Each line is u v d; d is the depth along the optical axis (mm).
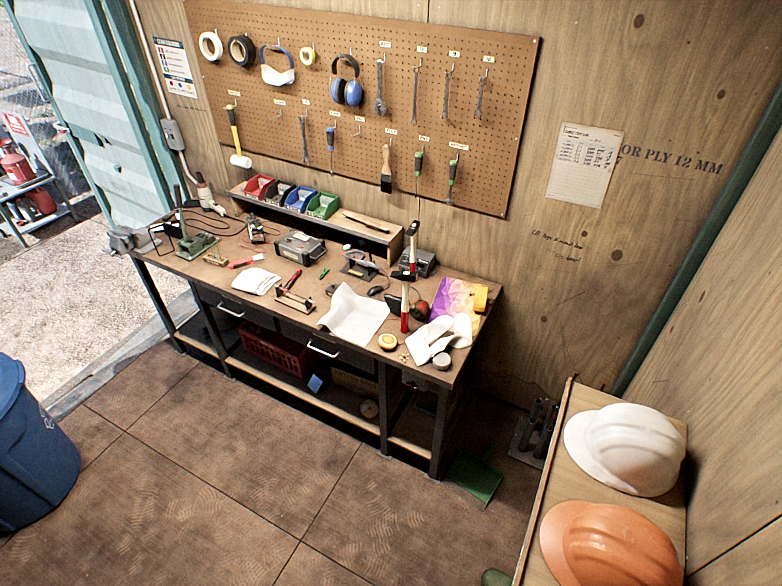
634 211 1571
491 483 2218
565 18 1318
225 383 2651
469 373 2557
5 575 1840
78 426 2401
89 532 1990
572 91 1430
